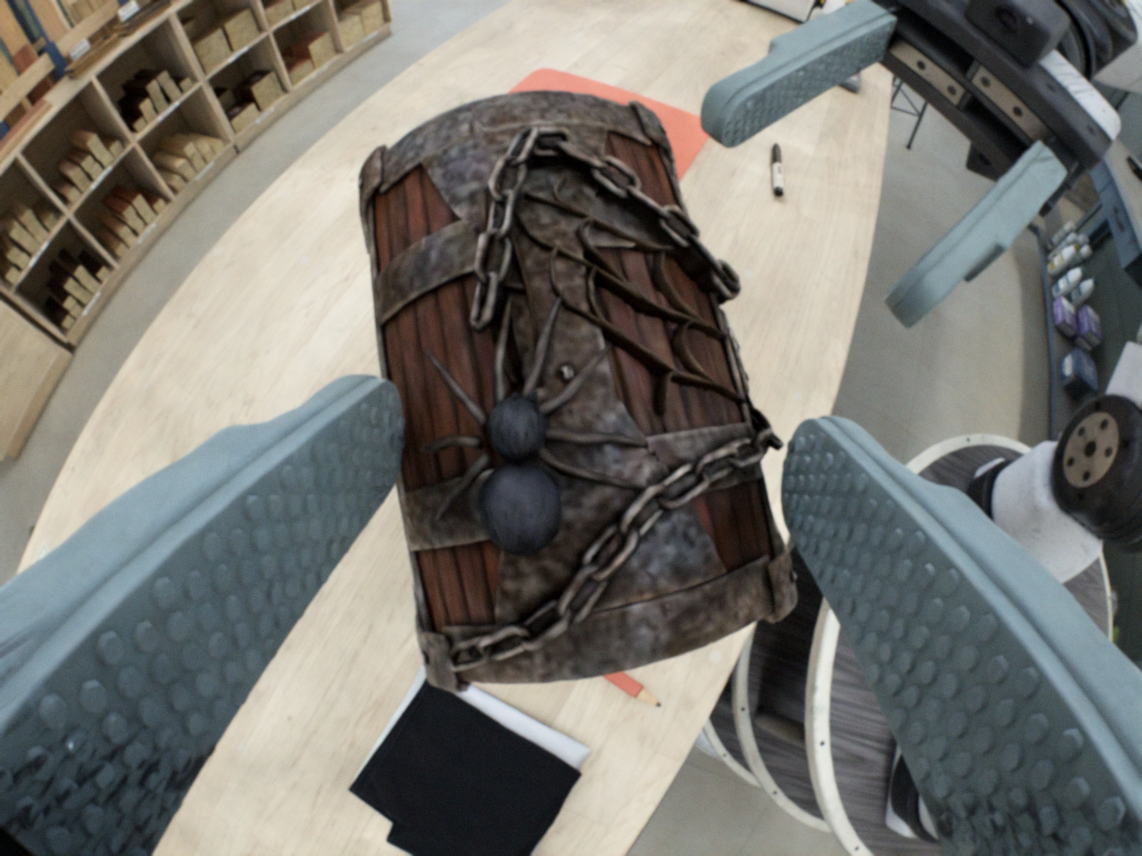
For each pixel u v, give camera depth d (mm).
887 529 60
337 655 390
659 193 111
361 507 84
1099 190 1041
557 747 362
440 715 368
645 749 370
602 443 83
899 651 52
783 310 525
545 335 86
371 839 329
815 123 665
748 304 525
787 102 135
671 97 663
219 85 1841
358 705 376
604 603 83
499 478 77
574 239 94
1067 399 1319
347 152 608
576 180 97
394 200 109
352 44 2103
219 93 1761
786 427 475
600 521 85
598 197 98
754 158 617
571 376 88
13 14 1246
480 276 85
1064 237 1488
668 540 86
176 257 1685
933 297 105
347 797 343
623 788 357
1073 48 90
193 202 1803
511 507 75
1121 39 84
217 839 308
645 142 113
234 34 1471
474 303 87
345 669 386
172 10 1109
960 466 486
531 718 379
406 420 104
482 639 81
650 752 369
